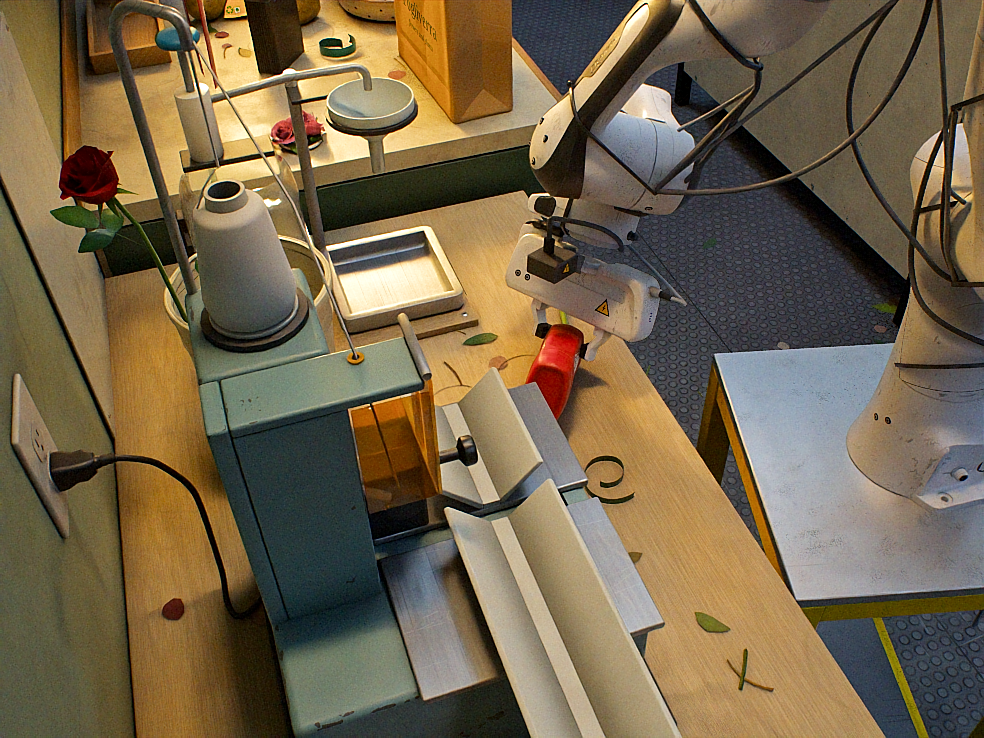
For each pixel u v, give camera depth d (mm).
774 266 2672
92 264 1304
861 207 2501
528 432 874
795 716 885
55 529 798
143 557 1029
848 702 893
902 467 1084
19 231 941
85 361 1082
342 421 663
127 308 1335
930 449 1049
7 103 1003
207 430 634
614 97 906
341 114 1163
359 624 792
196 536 1048
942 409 1022
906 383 1033
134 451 1140
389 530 839
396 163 1445
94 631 841
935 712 1720
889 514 1082
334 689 750
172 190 1367
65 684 714
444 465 862
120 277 1386
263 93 1572
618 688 708
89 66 1659
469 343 1265
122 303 1343
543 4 3981
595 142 948
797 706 892
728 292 2593
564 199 1114
